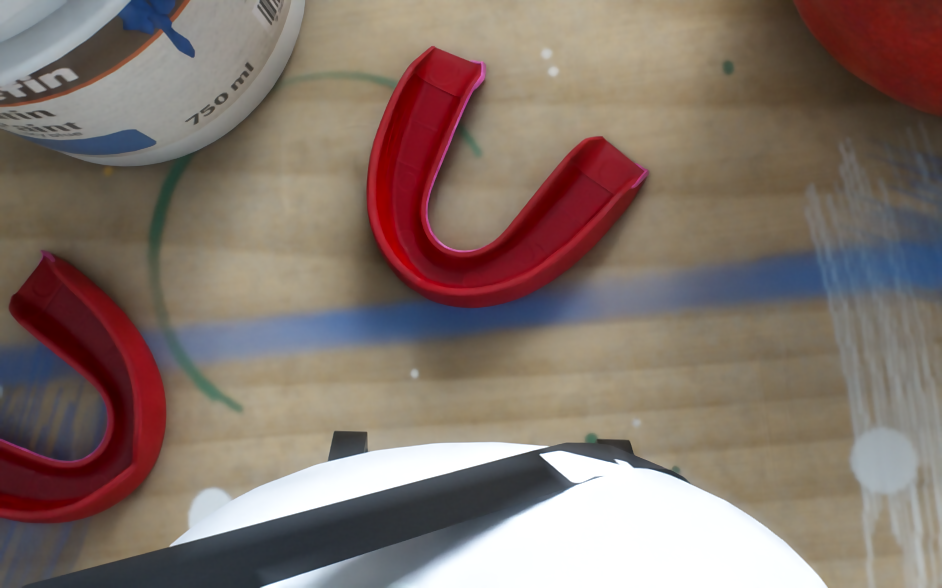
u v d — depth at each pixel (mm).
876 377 245
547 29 267
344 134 270
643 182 257
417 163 263
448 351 259
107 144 250
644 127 260
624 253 257
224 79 248
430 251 259
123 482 255
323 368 263
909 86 210
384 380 260
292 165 271
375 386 260
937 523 240
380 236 251
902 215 249
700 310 253
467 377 258
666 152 259
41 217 278
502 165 264
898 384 244
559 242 256
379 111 270
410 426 258
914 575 239
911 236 249
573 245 246
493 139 265
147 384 257
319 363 263
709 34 261
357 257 265
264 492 101
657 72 262
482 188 263
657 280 255
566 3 267
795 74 257
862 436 244
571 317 256
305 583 83
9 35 183
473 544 85
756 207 254
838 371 247
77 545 265
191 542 71
